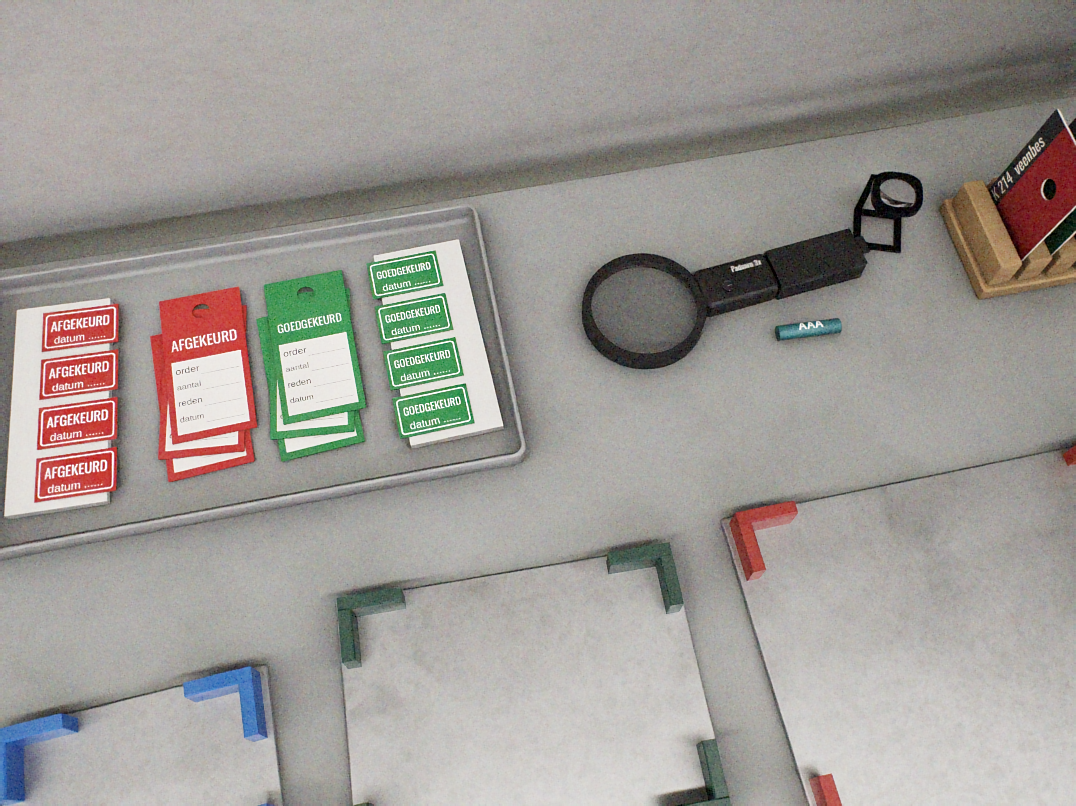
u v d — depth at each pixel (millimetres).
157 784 576
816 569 629
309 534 643
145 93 643
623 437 671
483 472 661
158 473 657
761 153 769
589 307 695
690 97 750
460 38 652
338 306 703
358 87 674
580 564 630
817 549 635
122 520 643
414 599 620
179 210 752
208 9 595
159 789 575
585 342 701
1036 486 653
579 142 771
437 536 642
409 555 637
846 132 828
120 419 672
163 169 709
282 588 628
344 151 728
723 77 737
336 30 627
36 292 713
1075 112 785
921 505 647
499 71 686
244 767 580
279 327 696
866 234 739
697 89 743
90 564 634
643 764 581
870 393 685
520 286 720
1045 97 841
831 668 604
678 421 676
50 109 641
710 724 590
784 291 706
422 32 642
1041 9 741
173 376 680
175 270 721
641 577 627
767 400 683
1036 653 609
